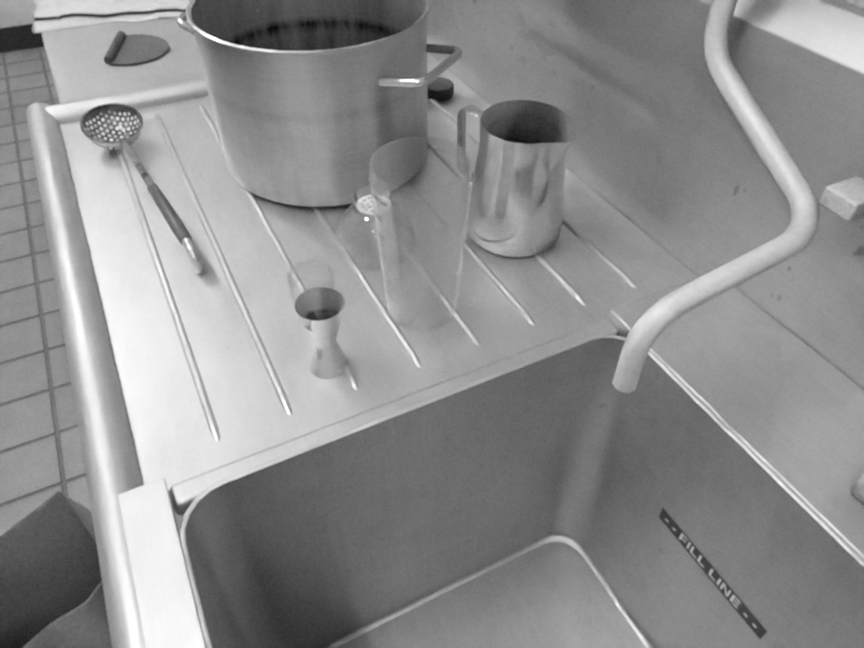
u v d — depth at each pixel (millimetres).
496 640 779
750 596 590
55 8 1275
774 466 525
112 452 534
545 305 683
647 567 730
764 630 587
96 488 512
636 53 697
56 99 2871
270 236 762
